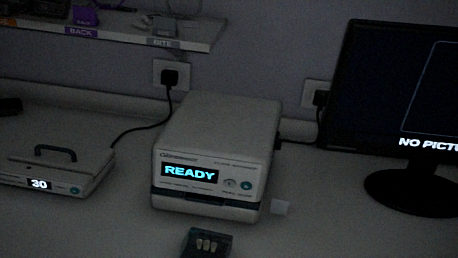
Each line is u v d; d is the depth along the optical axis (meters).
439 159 0.986
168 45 0.954
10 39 1.205
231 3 1.059
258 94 1.175
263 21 1.069
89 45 1.177
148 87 1.216
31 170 0.959
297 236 0.913
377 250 0.899
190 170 0.865
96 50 1.181
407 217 0.985
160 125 1.223
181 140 0.868
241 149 0.856
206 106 0.985
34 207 0.932
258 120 0.950
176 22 1.034
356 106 0.935
